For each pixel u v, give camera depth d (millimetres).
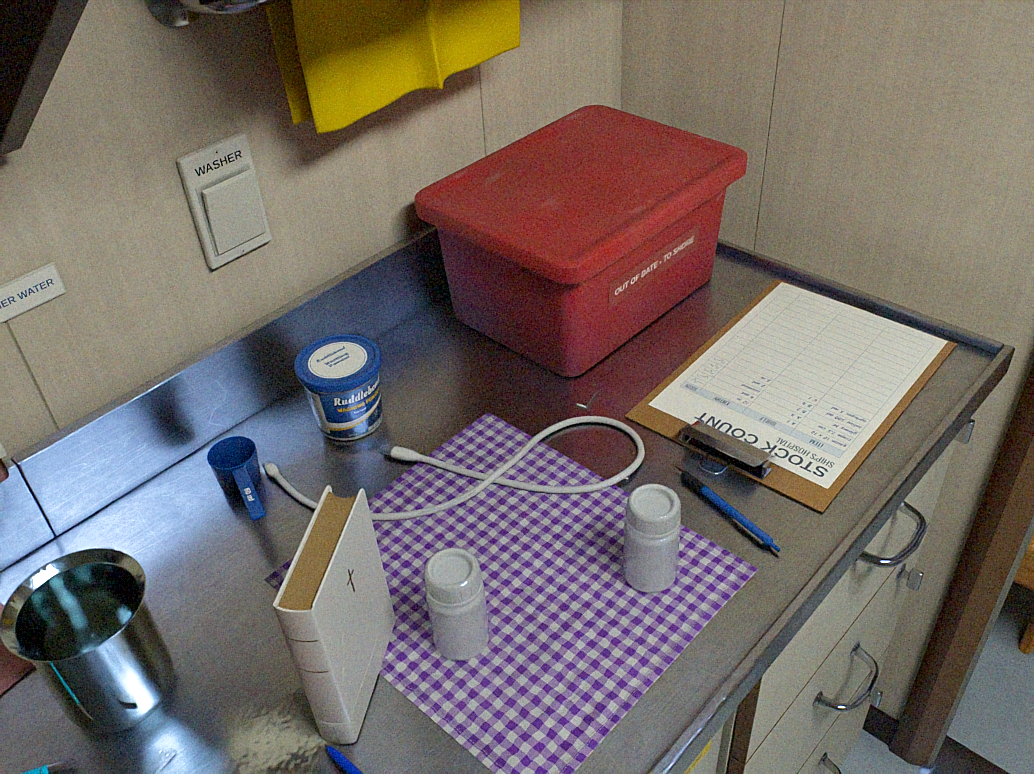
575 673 787
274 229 1012
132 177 869
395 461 995
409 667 799
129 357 944
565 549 889
